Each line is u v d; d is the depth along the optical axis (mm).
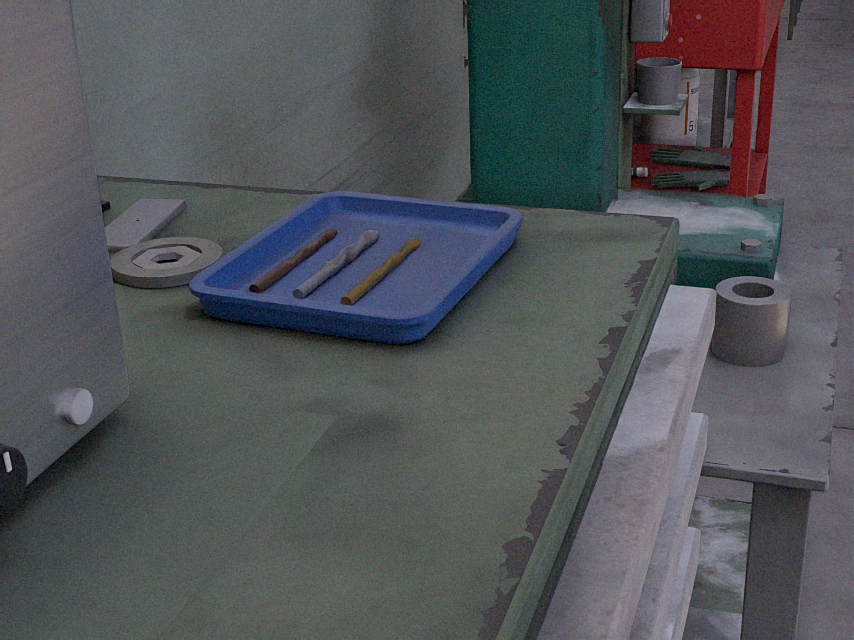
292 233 676
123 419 505
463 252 655
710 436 890
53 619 386
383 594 392
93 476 465
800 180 3745
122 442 488
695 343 621
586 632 417
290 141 1515
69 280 451
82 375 465
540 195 1154
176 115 1246
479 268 619
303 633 375
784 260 1196
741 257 1077
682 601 686
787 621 900
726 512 2022
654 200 1221
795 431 892
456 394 515
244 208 747
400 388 522
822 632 1813
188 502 446
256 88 1412
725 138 3661
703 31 2431
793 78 4932
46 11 423
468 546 414
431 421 495
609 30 1093
